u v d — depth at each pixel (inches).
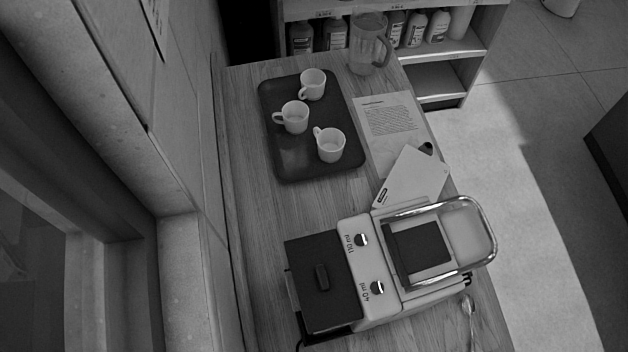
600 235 66.27
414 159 31.08
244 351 23.42
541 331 57.42
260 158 33.53
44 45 9.12
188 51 24.41
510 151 76.15
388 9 53.19
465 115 80.64
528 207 69.60
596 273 62.29
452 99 79.21
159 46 16.12
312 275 19.93
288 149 33.85
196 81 26.06
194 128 22.69
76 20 8.82
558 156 75.74
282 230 30.24
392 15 58.03
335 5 51.69
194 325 17.35
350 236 20.49
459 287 19.03
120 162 14.90
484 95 83.77
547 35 96.51
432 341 25.87
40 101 10.12
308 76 36.44
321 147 31.37
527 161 74.96
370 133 35.01
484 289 27.79
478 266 19.01
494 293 27.60
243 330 24.09
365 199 31.70
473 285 27.97
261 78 38.24
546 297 60.48
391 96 37.28
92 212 14.42
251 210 31.06
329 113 35.90
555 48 93.83
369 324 20.30
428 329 26.34
